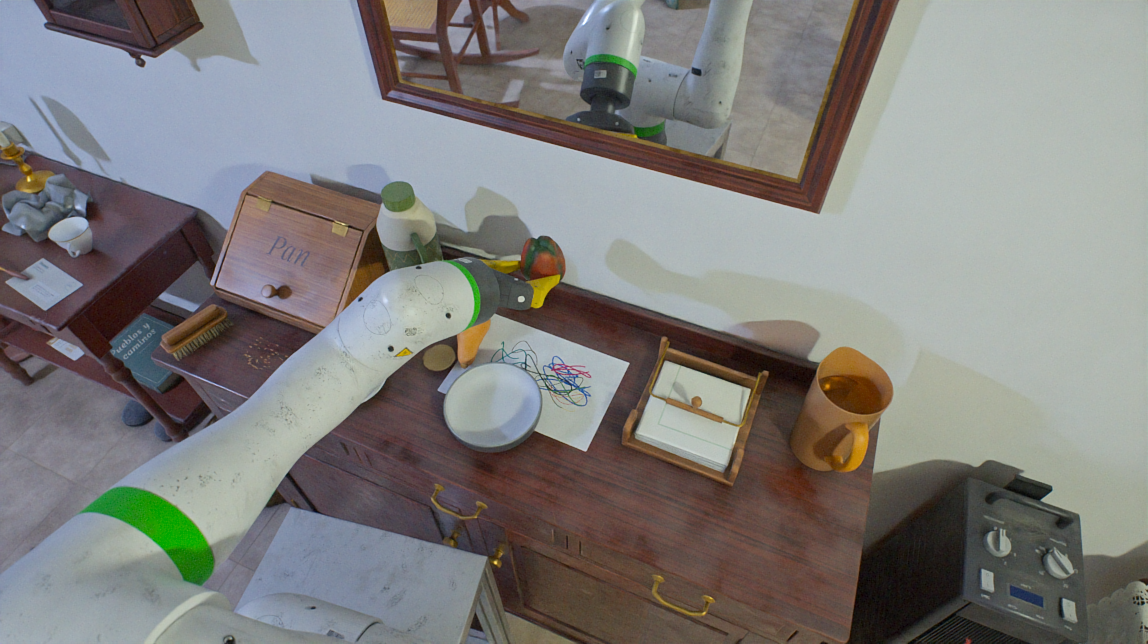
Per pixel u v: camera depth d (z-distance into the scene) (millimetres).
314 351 816
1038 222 852
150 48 1117
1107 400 1015
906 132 834
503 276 990
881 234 958
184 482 605
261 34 1152
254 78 1244
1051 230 853
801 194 935
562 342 1269
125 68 1380
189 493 600
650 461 1112
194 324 1228
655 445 1116
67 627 474
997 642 1125
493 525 1229
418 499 1295
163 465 616
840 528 1041
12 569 512
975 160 826
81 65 1435
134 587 507
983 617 1082
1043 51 711
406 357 840
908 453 1297
